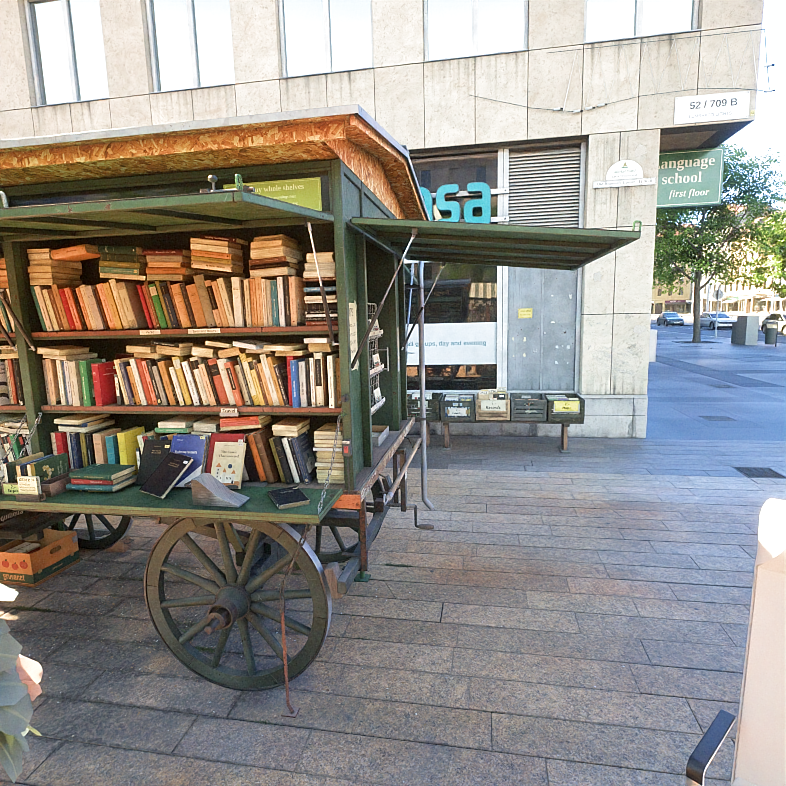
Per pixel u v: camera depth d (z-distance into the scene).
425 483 3.830
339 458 2.223
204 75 7.634
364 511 2.468
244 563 2.404
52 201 2.201
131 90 7.696
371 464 2.480
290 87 7.280
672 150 7.499
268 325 2.160
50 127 8.021
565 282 7.255
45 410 2.407
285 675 2.336
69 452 2.450
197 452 2.242
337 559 3.747
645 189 6.687
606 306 6.996
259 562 2.665
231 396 2.253
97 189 2.155
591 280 6.978
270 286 2.135
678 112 6.472
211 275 2.251
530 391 7.561
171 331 2.225
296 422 2.294
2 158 1.967
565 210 7.136
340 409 2.144
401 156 2.548
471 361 7.683
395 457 3.342
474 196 7.397
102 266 2.268
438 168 7.423
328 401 2.210
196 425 2.327
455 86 6.895
